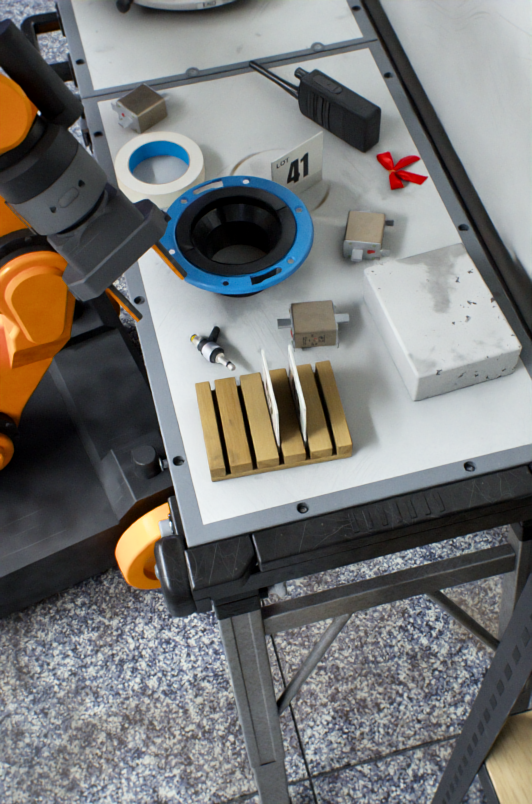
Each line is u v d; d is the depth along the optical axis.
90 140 1.378
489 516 1.026
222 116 1.332
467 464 1.033
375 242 1.162
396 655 1.592
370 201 1.238
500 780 0.911
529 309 1.202
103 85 1.372
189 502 1.011
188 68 1.385
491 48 1.144
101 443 1.603
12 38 0.861
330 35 1.417
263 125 1.320
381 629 1.616
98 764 1.516
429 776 1.492
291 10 1.450
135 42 1.421
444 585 1.152
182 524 1.014
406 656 1.591
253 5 1.459
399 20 1.435
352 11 1.443
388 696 1.557
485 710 0.853
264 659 1.150
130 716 1.552
